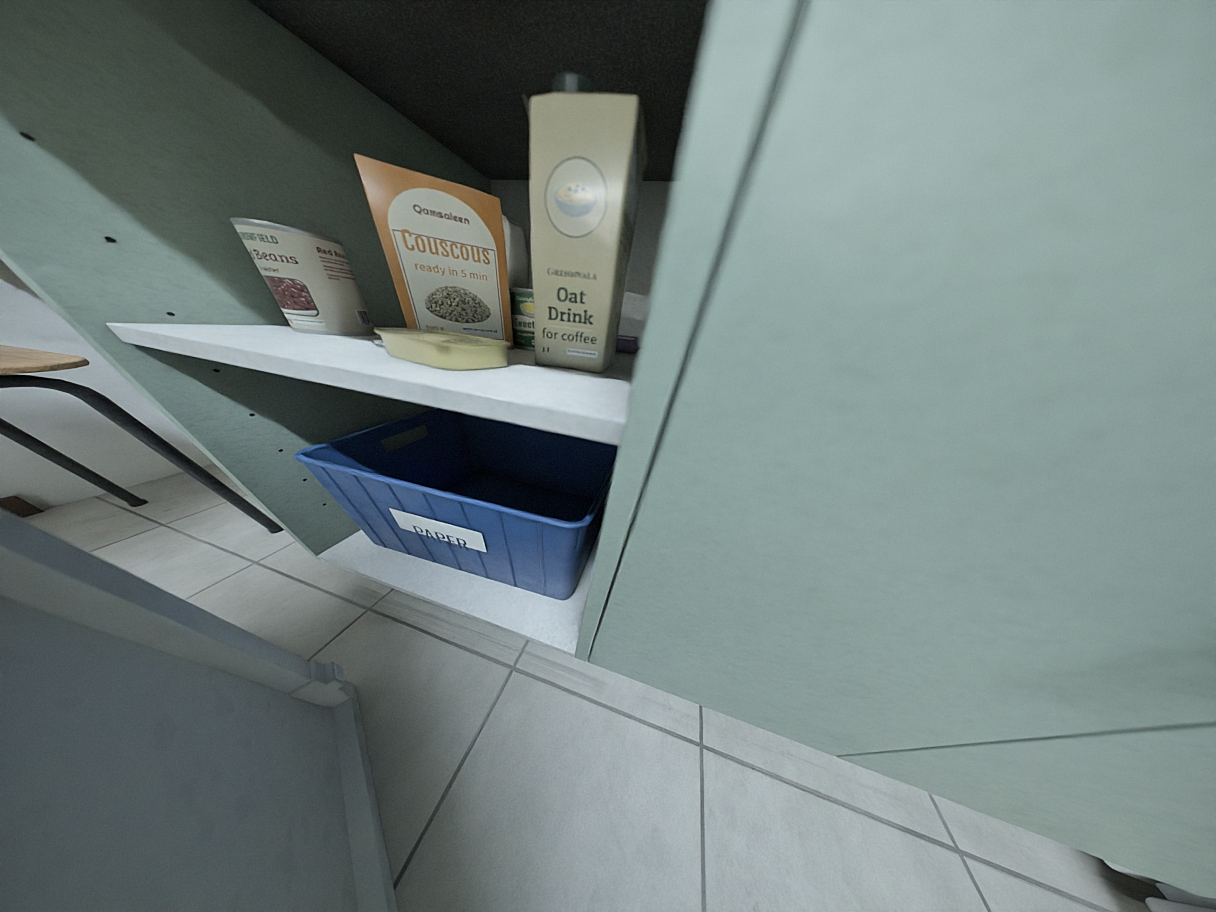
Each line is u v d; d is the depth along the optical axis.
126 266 0.220
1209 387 0.066
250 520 0.615
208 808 0.168
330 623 0.442
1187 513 0.082
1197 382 0.066
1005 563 0.107
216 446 0.294
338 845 0.243
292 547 0.563
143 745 0.154
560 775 0.322
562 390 0.176
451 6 0.220
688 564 0.166
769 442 0.106
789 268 0.075
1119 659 0.118
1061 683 0.136
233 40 0.233
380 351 0.232
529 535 0.299
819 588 0.145
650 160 0.393
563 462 0.597
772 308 0.081
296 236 0.236
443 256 0.251
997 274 0.065
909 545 0.115
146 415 0.662
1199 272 0.057
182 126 0.223
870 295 0.074
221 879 0.156
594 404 0.154
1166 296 0.060
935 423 0.086
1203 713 0.122
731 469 0.118
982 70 0.051
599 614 0.247
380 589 0.502
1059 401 0.075
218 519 0.608
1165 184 0.053
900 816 0.321
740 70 0.059
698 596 0.183
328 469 0.323
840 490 0.109
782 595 0.158
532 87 0.290
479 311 0.290
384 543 0.437
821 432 0.098
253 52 0.243
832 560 0.132
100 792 0.131
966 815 0.327
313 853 0.217
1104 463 0.080
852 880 0.279
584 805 0.304
